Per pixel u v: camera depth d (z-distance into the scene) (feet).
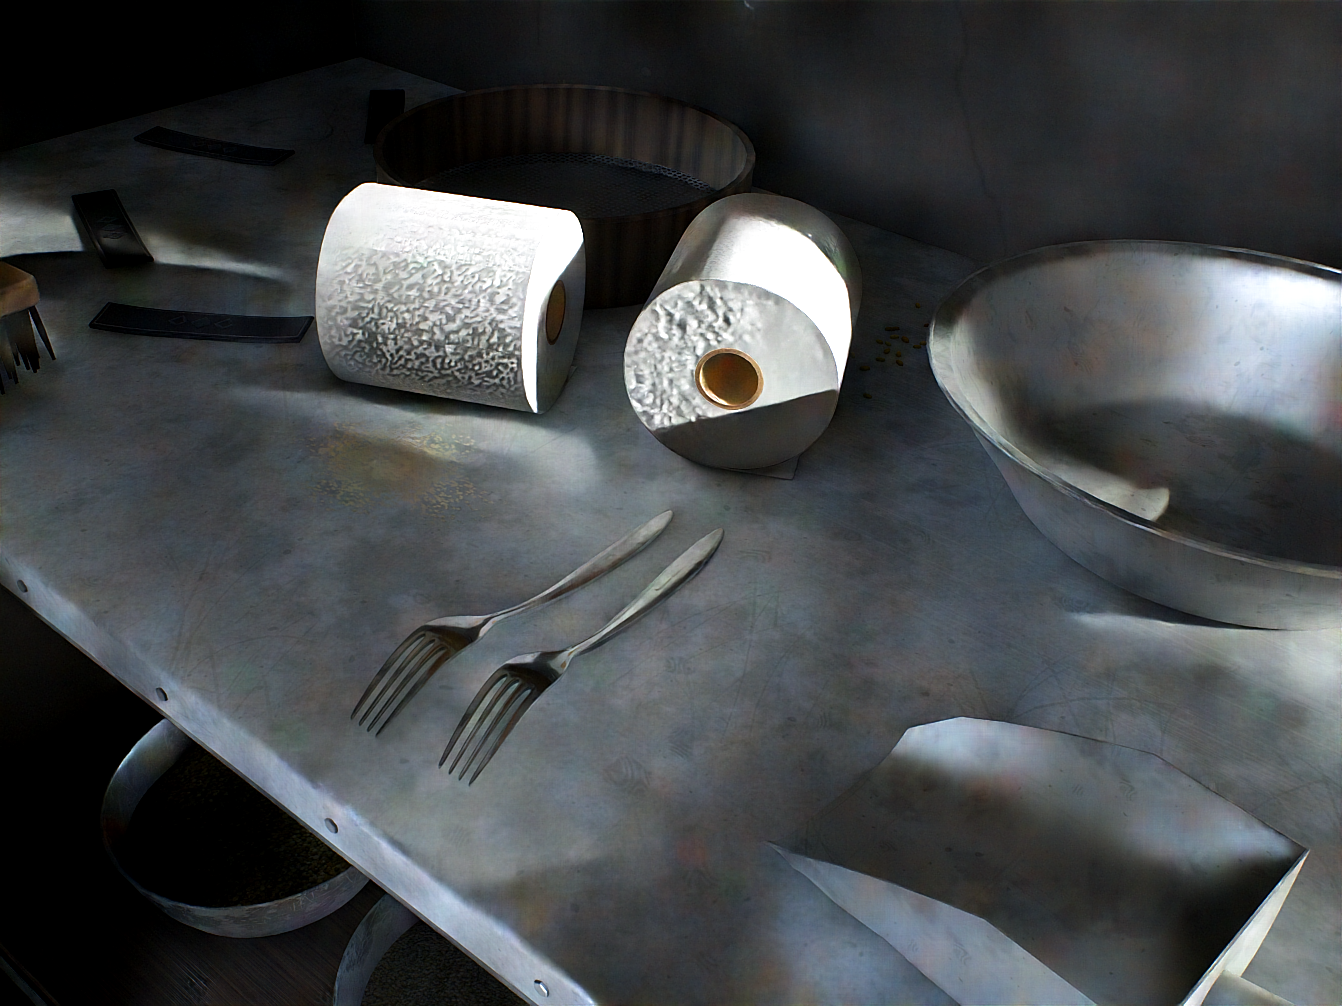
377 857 1.579
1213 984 1.269
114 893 3.884
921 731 1.673
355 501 2.103
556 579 1.962
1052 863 1.545
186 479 2.132
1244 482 2.263
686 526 2.088
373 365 2.240
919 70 2.947
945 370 2.042
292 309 2.635
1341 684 1.848
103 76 3.501
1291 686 1.840
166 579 1.921
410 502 2.108
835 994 1.402
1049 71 2.761
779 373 2.099
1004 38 2.790
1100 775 1.506
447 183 3.148
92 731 4.362
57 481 2.111
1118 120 2.715
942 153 3.003
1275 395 2.431
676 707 1.750
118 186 3.108
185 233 2.909
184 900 3.667
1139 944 1.464
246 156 3.263
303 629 1.845
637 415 2.204
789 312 2.032
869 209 3.195
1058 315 2.435
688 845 1.559
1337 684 1.848
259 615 1.865
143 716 4.518
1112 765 1.487
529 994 1.478
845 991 1.406
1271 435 2.397
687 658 1.831
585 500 2.134
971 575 2.017
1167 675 1.847
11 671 4.011
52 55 3.370
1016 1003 1.260
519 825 1.573
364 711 1.718
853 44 3.023
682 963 1.425
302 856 3.770
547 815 1.587
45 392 2.333
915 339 2.651
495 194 3.106
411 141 3.068
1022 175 2.903
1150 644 1.901
